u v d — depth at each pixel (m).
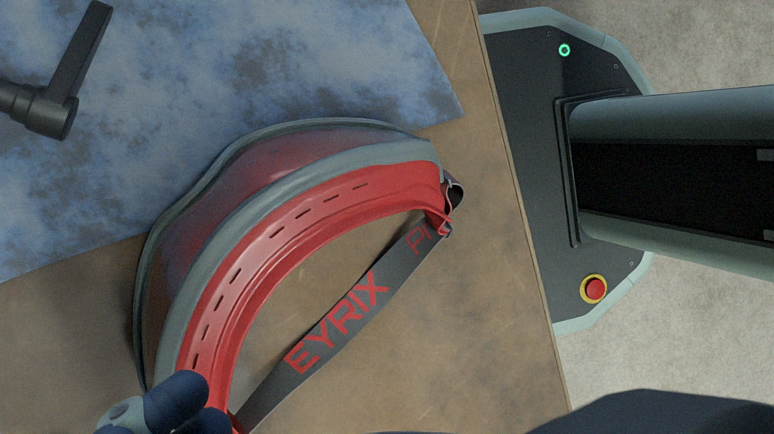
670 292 1.479
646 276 1.461
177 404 0.172
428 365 0.375
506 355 0.386
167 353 0.274
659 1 1.404
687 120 0.831
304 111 0.344
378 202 0.292
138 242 0.333
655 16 1.405
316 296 0.357
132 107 0.324
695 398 0.070
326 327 0.355
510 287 0.382
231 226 0.270
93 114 0.321
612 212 1.019
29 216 0.318
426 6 0.355
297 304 0.355
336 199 0.282
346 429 0.368
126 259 0.332
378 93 0.352
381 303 0.358
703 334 1.510
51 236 0.321
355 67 0.348
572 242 1.128
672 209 0.888
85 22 0.302
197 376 0.177
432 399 0.378
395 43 0.351
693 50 1.434
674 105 0.861
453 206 0.334
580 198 1.097
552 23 1.089
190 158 0.333
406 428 0.376
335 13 0.343
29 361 0.326
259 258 0.275
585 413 0.069
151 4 0.322
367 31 0.348
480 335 0.381
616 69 1.123
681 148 0.849
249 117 0.337
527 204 1.109
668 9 1.411
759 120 0.727
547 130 1.105
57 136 0.288
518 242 0.381
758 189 0.745
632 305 1.459
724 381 1.536
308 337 0.353
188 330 0.274
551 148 1.109
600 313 1.165
